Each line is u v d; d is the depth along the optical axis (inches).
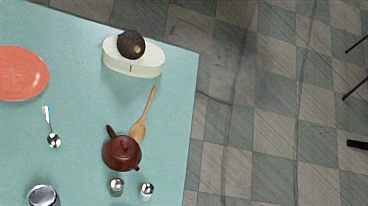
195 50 89.36
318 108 98.21
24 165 38.84
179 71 50.46
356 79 108.19
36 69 42.58
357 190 93.17
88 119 43.18
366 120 103.61
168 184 44.05
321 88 101.33
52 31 45.44
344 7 118.23
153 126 46.02
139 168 40.96
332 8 115.70
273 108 92.26
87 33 47.16
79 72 44.85
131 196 41.87
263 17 102.49
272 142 88.37
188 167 77.56
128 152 40.41
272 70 96.73
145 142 44.85
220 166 80.58
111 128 40.81
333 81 104.18
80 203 39.56
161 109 47.30
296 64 100.94
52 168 39.76
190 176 77.00
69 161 40.68
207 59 89.76
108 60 45.29
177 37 88.64
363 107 105.05
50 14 46.15
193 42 89.97
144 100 46.83
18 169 38.49
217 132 83.41
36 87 41.71
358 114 103.25
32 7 45.57
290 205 83.91
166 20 89.22
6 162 38.31
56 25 45.92
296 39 104.48
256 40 98.35
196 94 84.91
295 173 87.67
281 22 104.57
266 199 82.06
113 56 44.58
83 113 43.21
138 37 43.43
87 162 41.37
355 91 106.18
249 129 87.12
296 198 85.22
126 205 41.30
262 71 95.26
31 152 39.55
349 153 96.66
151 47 47.12
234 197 79.21
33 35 44.33
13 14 44.33
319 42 107.76
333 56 107.98
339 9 116.88
